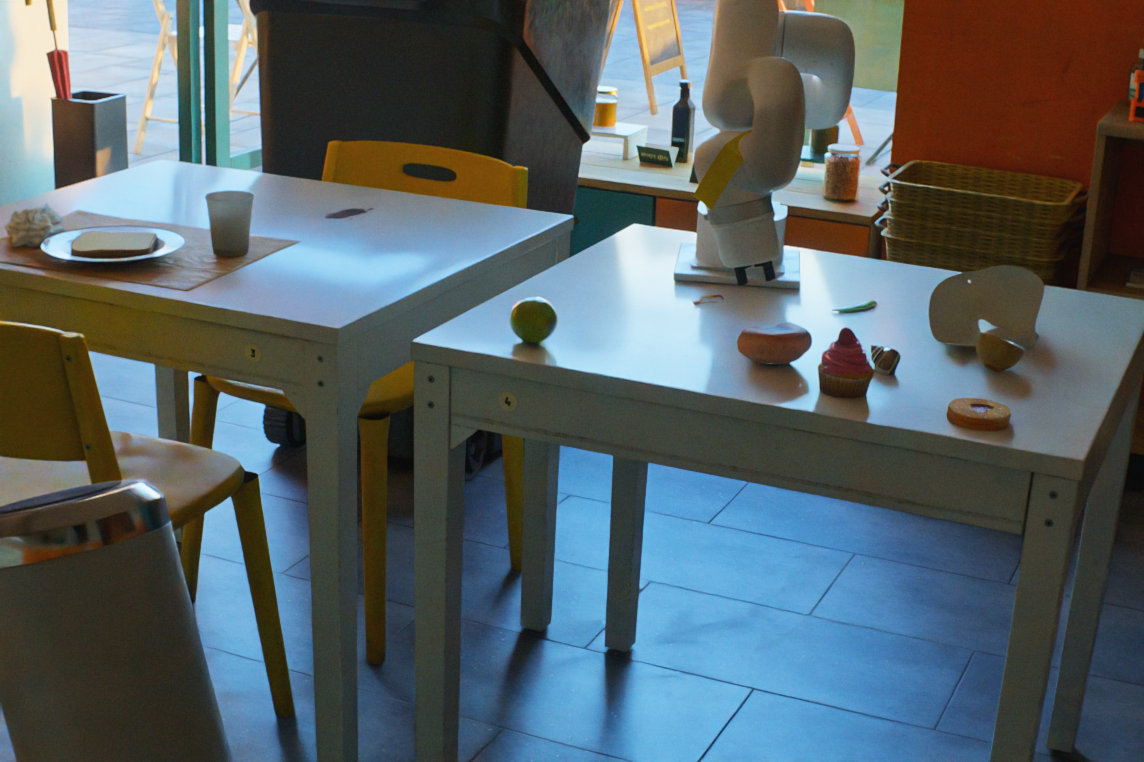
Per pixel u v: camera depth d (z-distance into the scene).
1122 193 3.760
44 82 5.236
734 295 2.313
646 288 2.328
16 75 5.112
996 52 3.780
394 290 2.271
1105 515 2.451
